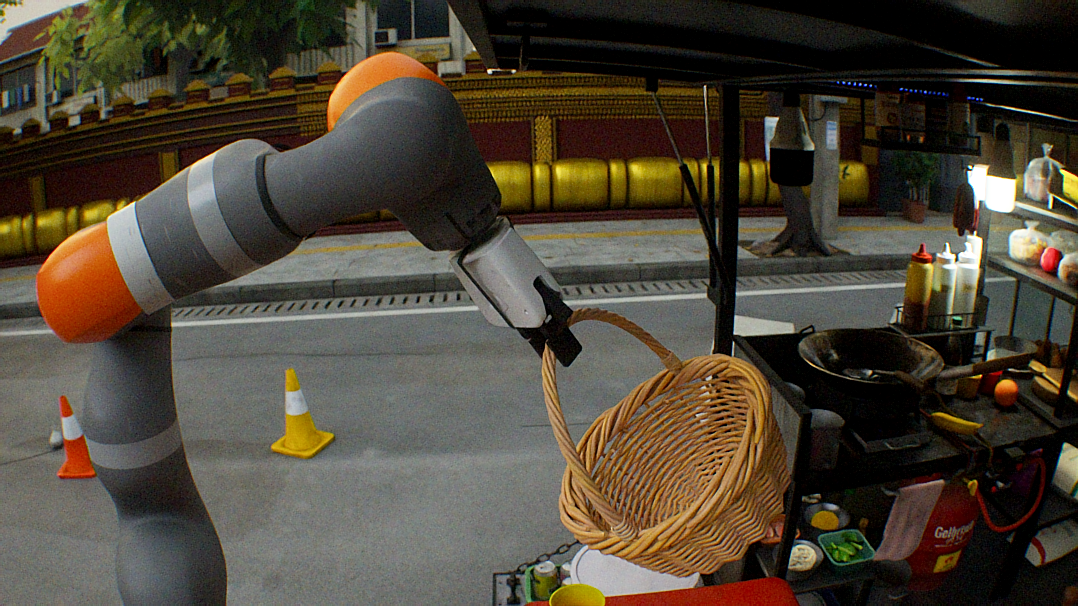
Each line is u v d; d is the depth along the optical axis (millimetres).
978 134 1572
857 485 1356
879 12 465
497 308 721
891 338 1700
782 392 1413
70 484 2942
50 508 2687
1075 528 1641
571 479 913
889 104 1508
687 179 1626
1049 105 1633
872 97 1641
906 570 1601
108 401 663
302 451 3438
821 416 1436
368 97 583
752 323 2942
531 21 761
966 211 1532
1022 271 1565
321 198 579
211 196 596
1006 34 432
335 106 610
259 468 3284
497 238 680
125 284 585
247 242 617
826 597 1695
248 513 2868
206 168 608
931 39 471
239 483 3126
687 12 671
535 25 786
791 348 1778
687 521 701
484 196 655
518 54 1200
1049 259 1500
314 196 578
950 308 1672
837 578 1498
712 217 1823
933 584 1670
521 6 718
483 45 955
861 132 1618
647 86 1563
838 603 1631
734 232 1694
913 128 1526
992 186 1501
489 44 938
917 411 1501
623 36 832
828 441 1347
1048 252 1507
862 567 1496
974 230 1548
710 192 1815
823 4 463
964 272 1651
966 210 1532
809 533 1684
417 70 611
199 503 818
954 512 1572
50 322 578
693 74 1568
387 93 579
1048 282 1444
